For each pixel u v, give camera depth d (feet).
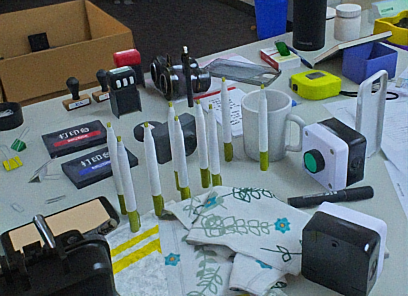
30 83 8.019
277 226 2.310
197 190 2.624
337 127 2.576
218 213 2.331
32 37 9.899
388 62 3.514
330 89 3.372
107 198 2.606
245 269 2.042
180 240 2.287
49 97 8.314
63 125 3.266
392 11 4.461
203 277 2.097
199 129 2.457
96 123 3.172
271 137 2.713
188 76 3.125
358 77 3.526
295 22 4.042
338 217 2.003
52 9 9.985
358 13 4.147
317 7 3.920
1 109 3.353
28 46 10.027
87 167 2.768
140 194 2.620
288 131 2.768
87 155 2.870
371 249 1.872
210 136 2.418
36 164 2.903
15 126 3.258
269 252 2.158
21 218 2.512
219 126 3.164
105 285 1.204
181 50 10.755
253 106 2.881
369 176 2.660
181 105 3.423
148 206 2.535
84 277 1.157
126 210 2.300
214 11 12.831
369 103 2.632
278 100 2.858
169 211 2.434
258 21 10.754
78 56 8.262
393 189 2.562
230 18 12.329
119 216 2.482
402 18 4.356
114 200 2.589
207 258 2.184
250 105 2.864
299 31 4.040
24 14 9.763
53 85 8.208
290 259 2.151
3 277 1.137
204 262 2.166
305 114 3.241
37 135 3.175
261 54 3.996
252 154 2.804
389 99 3.321
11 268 1.142
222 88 2.612
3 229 2.452
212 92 3.525
